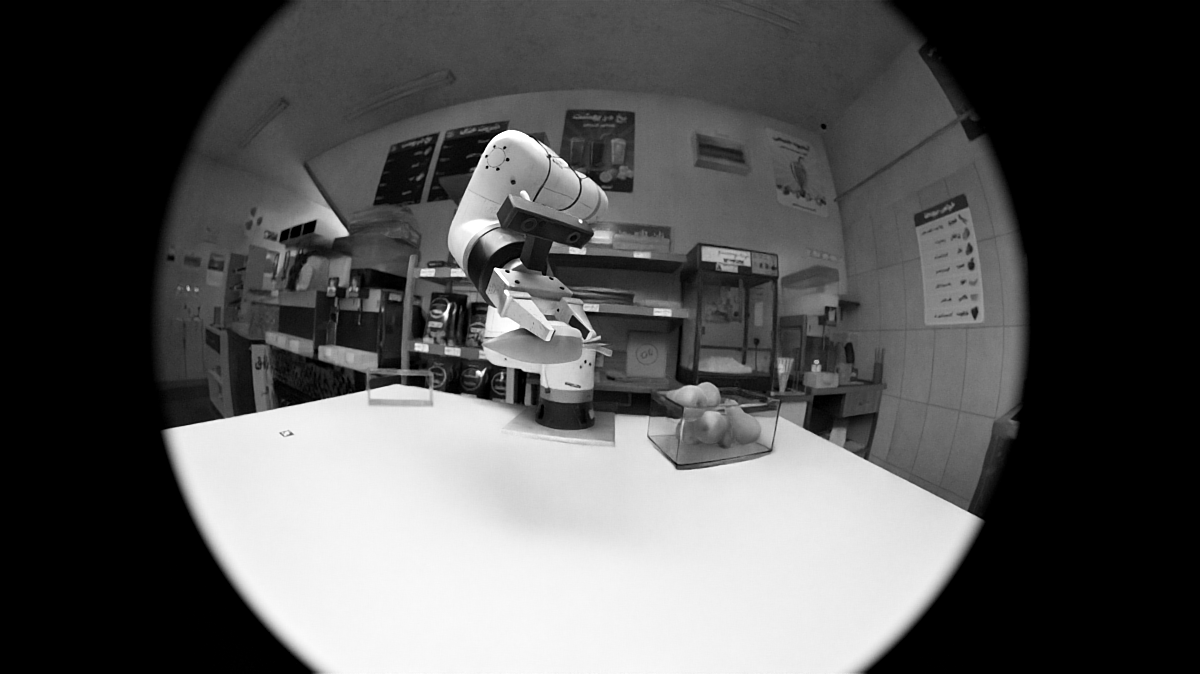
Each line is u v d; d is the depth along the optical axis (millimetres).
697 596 189
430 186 1903
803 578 170
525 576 221
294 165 2061
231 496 111
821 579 156
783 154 1734
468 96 1851
